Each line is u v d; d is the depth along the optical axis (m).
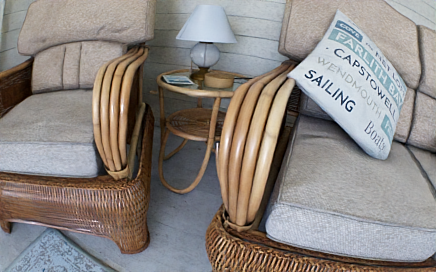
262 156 0.352
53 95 0.821
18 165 0.490
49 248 0.615
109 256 0.683
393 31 0.641
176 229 0.860
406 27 0.613
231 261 0.474
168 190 1.066
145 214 0.680
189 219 0.918
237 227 0.464
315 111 0.827
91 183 0.583
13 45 0.819
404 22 0.612
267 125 0.354
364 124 0.554
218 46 1.312
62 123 0.584
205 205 1.004
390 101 0.569
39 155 0.497
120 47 0.924
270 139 0.347
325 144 0.615
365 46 0.583
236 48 1.284
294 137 0.669
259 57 1.266
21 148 0.477
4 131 0.500
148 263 0.694
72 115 0.634
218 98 0.855
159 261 0.711
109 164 0.542
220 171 0.390
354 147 0.621
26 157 0.488
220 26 0.879
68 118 0.613
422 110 0.663
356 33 0.597
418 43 0.630
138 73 1.055
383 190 0.427
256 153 0.355
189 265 0.714
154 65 1.490
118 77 0.481
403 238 0.330
